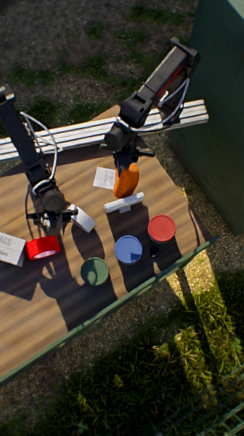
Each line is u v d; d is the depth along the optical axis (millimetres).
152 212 1760
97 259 1643
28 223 1762
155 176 1792
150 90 1336
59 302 1692
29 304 1693
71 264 1723
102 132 1796
